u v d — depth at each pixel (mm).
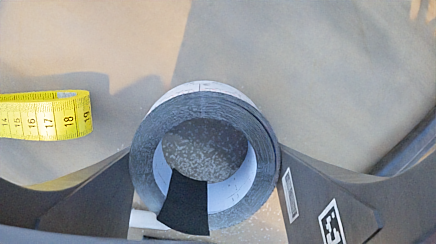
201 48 144
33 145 157
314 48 144
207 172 163
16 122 127
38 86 147
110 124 154
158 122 124
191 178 163
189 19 140
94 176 92
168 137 157
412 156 146
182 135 157
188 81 149
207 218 133
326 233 84
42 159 160
